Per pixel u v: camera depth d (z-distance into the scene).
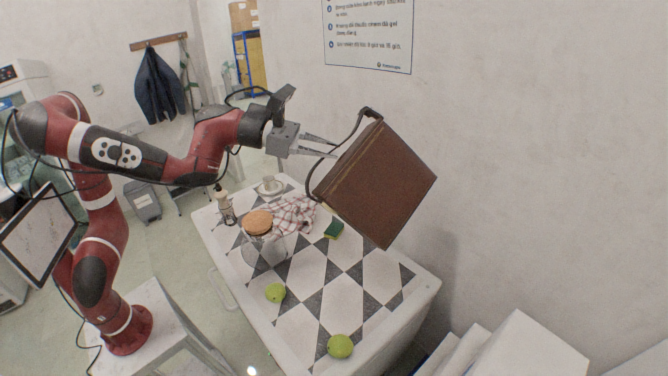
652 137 0.282
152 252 2.097
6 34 1.101
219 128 0.529
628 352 0.393
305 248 0.963
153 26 1.924
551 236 0.536
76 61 1.595
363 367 0.644
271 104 0.465
